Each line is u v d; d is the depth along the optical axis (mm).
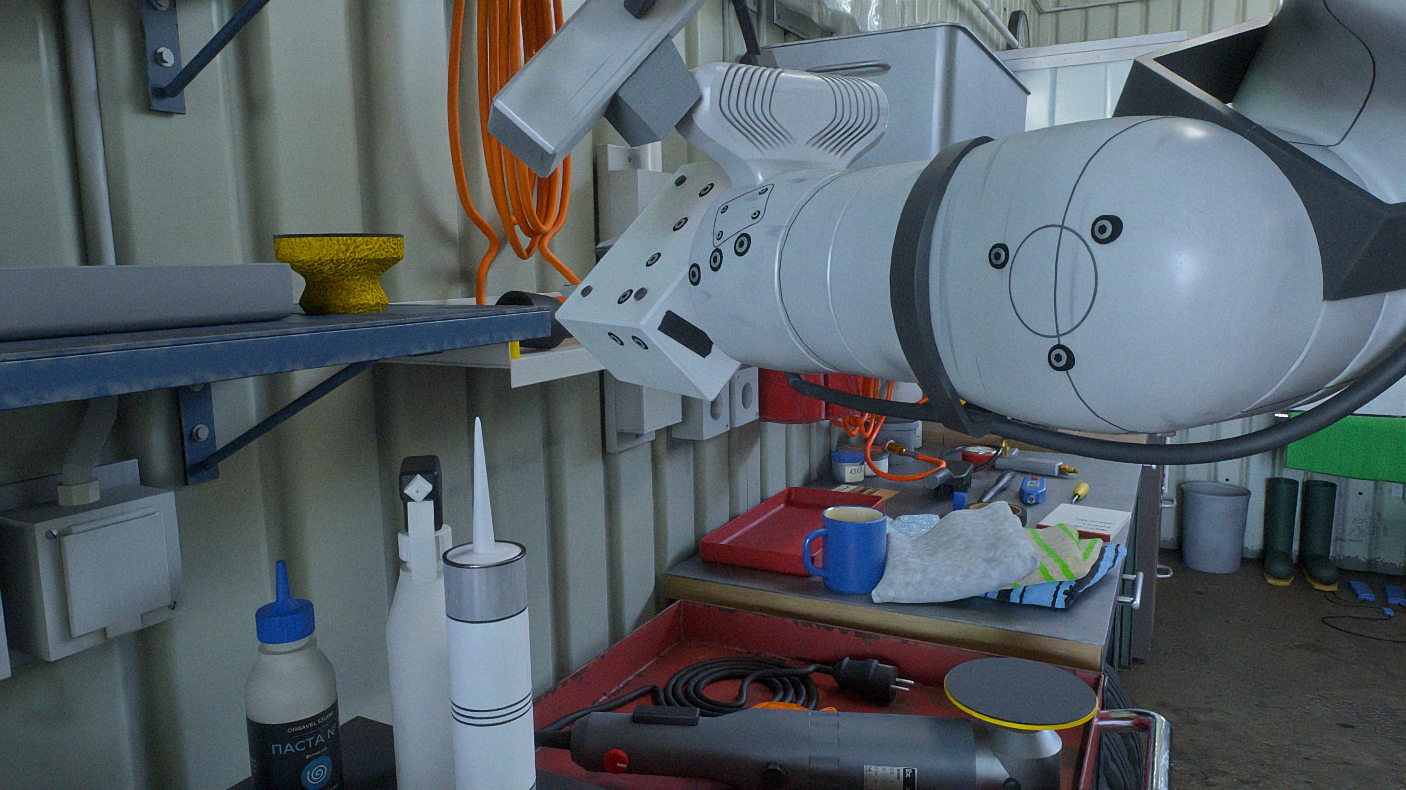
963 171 229
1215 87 232
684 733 824
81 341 368
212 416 648
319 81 721
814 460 1763
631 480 1167
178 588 585
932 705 995
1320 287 181
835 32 1597
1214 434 3877
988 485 1686
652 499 1240
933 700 1006
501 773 569
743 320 322
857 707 993
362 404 775
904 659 1046
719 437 1385
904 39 1281
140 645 629
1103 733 938
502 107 278
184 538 641
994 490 1581
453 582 554
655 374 391
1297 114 214
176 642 640
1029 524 1439
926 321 237
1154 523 2831
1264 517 3822
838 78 346
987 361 217
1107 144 188
